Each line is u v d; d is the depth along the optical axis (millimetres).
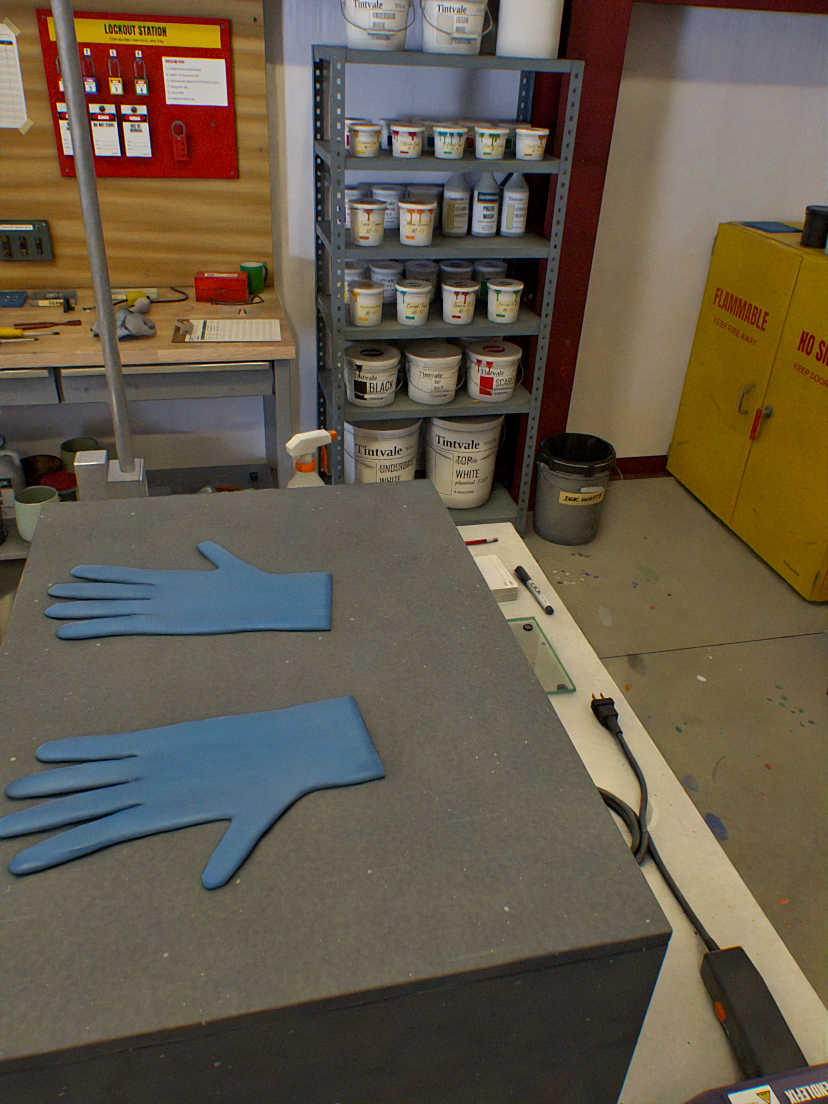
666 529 3530
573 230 3028
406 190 3091
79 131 962
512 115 3041
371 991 438
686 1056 810
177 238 2943
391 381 3002
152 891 480
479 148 2672
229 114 2775
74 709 602
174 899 476
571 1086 542
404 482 926
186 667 646
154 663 649
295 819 528
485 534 1635
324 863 501
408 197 3105
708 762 2396
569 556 3312
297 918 470
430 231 2761
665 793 1092
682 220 3385
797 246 3036
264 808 526
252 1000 429
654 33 3008
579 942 465
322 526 837
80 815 516
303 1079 467
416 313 2874
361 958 451
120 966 441
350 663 659
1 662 642
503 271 3156
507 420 3647
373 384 2970
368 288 2809
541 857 512
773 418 3162
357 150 2580
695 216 3389
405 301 2856
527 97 2997
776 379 3128
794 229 3268
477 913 477
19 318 2641
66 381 2470
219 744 575
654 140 3199
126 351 2436
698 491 3698
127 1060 421
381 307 2865
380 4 2393
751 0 2837
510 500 3473
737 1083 739
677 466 3851
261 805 528
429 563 788
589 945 464
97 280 1047
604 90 2801
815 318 2902
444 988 453
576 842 522
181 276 3010
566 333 3234
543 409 3386
